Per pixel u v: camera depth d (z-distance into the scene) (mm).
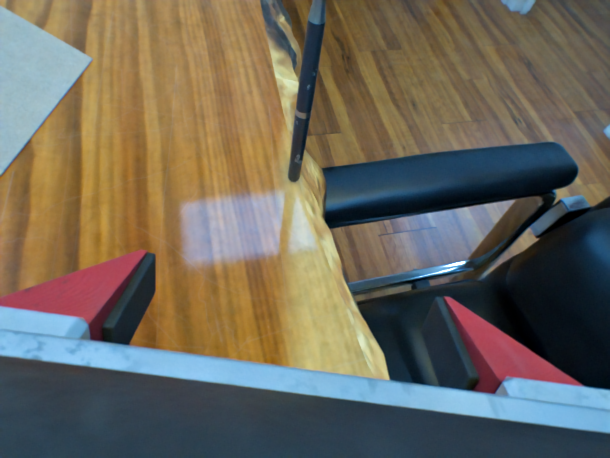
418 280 695
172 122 308
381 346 499
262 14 392
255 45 366
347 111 1442
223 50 358
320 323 240
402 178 403
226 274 250
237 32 373
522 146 450
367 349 237
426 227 1221
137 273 87
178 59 346
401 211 413
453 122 1473
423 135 1422
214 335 230
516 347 85
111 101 313
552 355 473
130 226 259
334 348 233
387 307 558
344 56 1601
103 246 250
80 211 261
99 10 368
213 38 365
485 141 1440
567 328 449
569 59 1759
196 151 296
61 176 273
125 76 328
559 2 2004
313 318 241
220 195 279
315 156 1318
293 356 229
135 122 304
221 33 370
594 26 1923
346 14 1751
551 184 445
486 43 1753
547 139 1481
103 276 81
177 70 338
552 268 461
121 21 363
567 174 444
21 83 295
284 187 288
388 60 1618
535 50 1767
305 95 221
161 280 243
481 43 1749
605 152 1479
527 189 439
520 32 1827
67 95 311
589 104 1613
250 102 328
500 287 615
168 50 350
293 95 344
